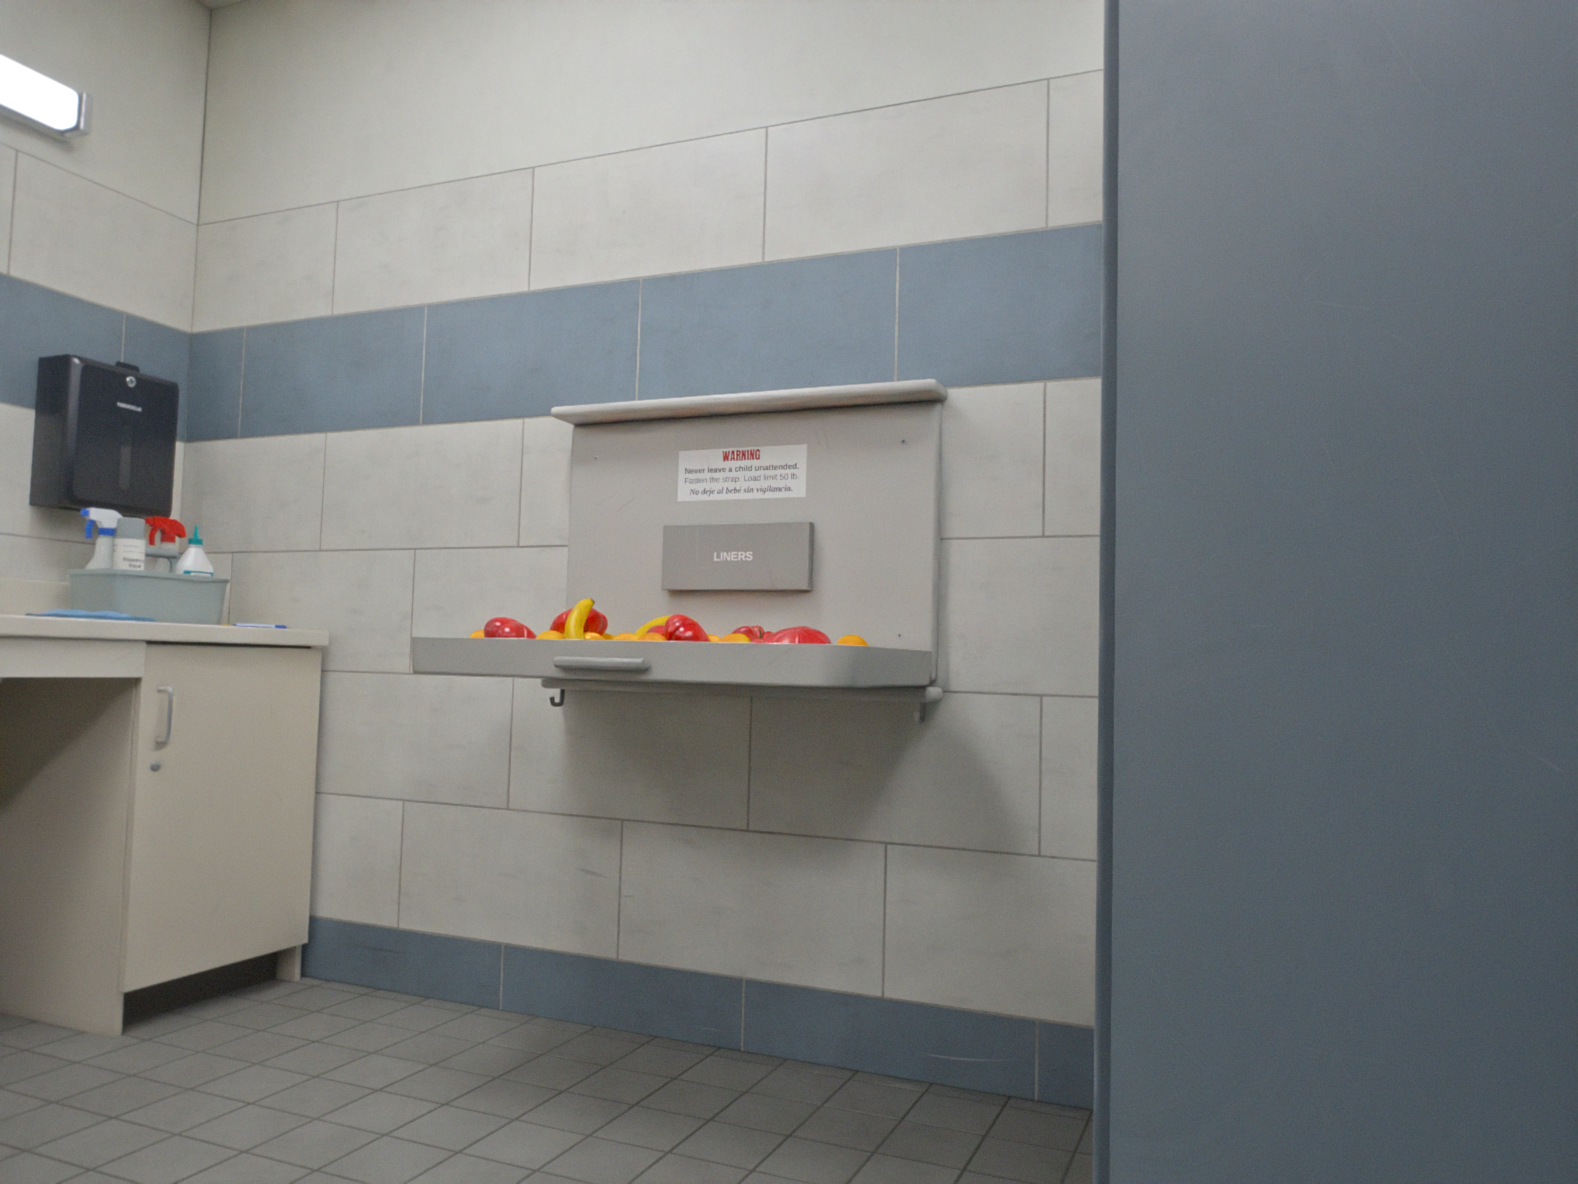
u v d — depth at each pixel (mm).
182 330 3157
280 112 3109
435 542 2806
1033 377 2263
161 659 2464
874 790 2333
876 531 2336
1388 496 274
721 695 2480
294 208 3063
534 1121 2013
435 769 2761
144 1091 2099
